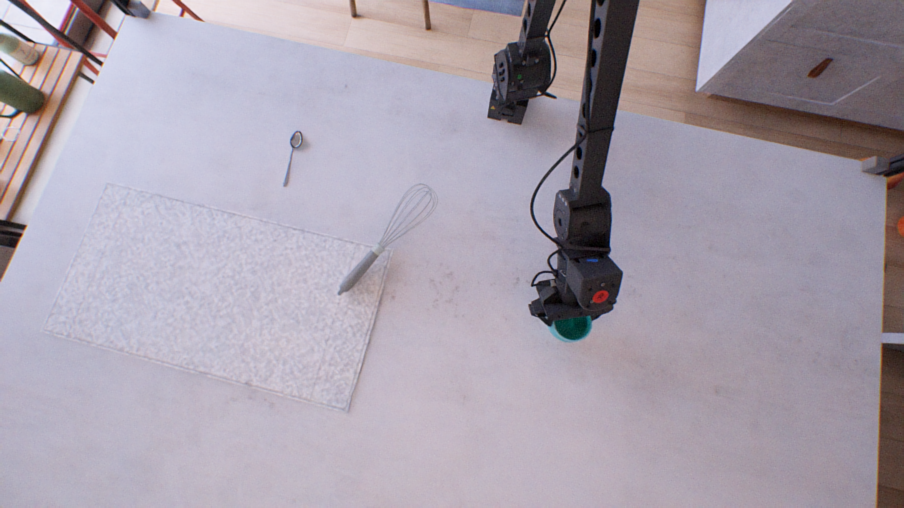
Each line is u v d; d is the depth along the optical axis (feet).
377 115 2.566
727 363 2.236
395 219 2.426
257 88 2.615
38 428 2.208
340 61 2.648
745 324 2.278
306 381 2.230
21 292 2.362
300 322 2.296
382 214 2.433
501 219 2.418
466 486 2.125
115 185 2.477
